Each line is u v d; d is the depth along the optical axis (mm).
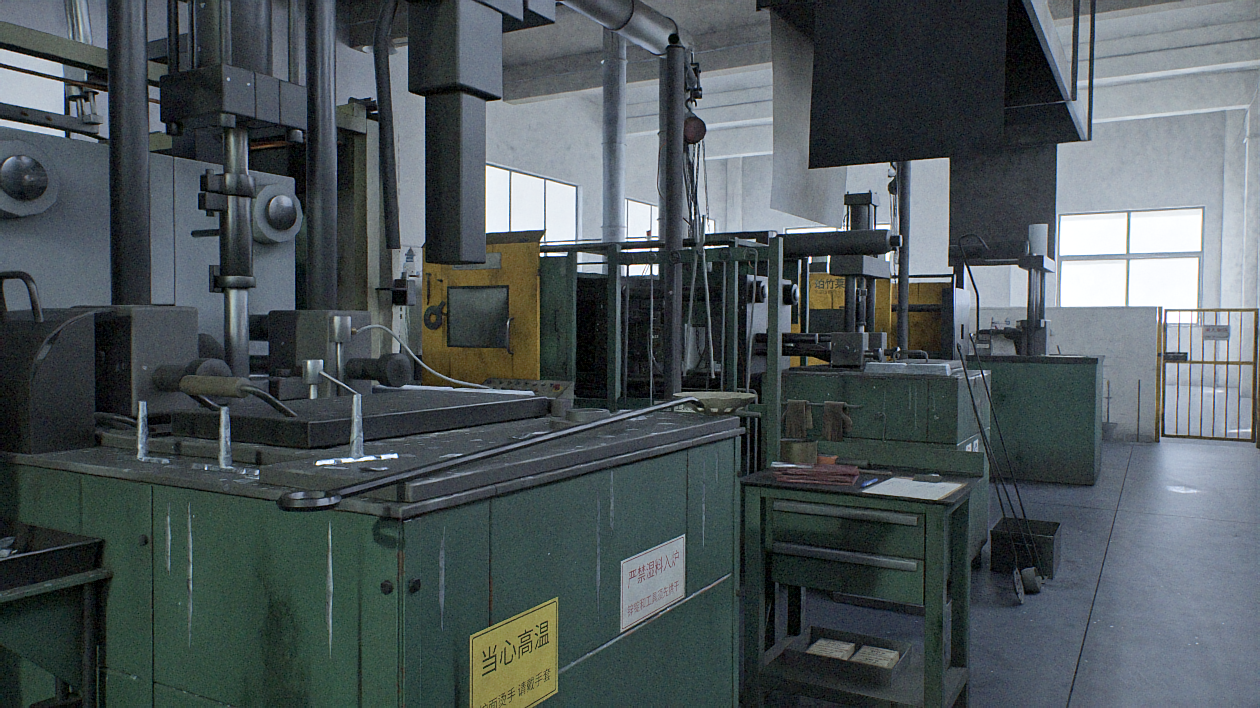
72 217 1623
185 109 1546
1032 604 4302
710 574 1550
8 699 1282
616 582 1280
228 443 1113
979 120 4484
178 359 1437
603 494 1245
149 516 1111
